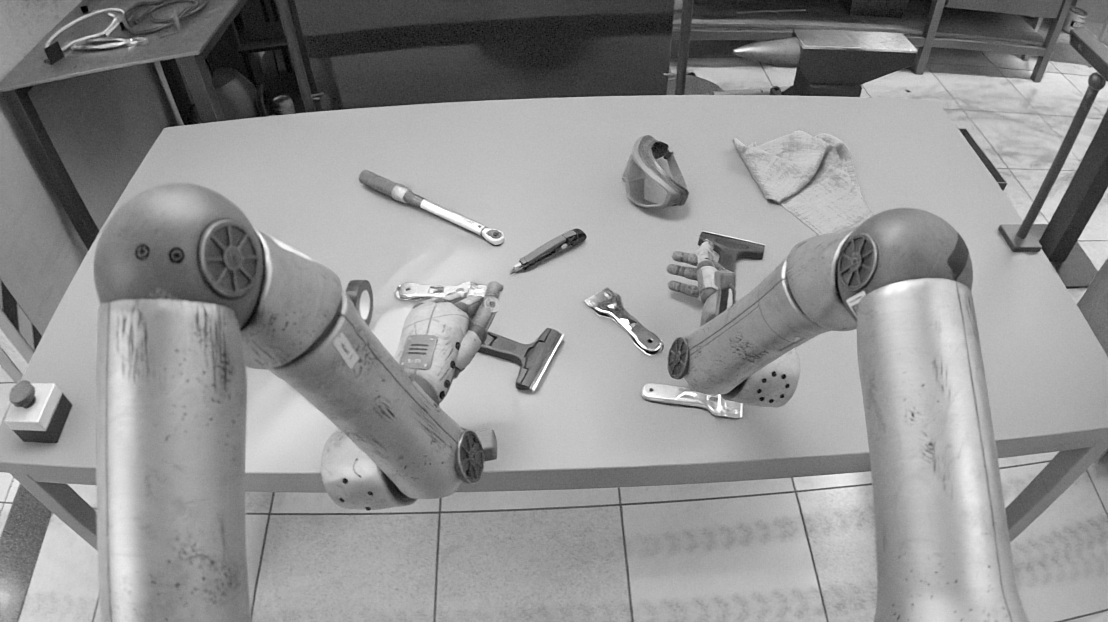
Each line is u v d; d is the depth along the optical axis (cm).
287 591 141.7
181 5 150.2
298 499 156.9
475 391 91.0
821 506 153.2
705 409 88.4
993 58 300.9
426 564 146.5
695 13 278.8
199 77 136.7
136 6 145.6
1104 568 136.5
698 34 272.2
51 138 158.0
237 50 233.1
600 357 94.4
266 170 125.6
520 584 143.3
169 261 32.1
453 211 115.5
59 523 150.2
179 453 31.6
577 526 152.1
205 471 32.4
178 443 31.6
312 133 133.3
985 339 94.7
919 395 40.2
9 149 141.1
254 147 131.1
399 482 54.3
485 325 74.5
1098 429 83.4
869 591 138.9
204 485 32.3
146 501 30.5
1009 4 257.6
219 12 144.4
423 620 138.1
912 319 42.0
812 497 154.8
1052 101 275.7
